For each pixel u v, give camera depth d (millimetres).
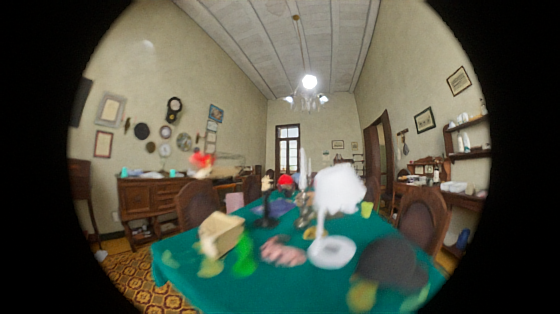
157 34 878
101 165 528
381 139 5082
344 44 2328
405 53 1033
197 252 332
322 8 1411
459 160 472
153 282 340
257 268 309
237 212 851
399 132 1846
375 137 3327
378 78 2294
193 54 1781
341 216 734
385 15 929
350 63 3009
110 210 545
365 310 93
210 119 2547
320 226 389
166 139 1556
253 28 2044
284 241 496
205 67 2187
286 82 4307
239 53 2771
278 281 252
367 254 234
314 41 2424
